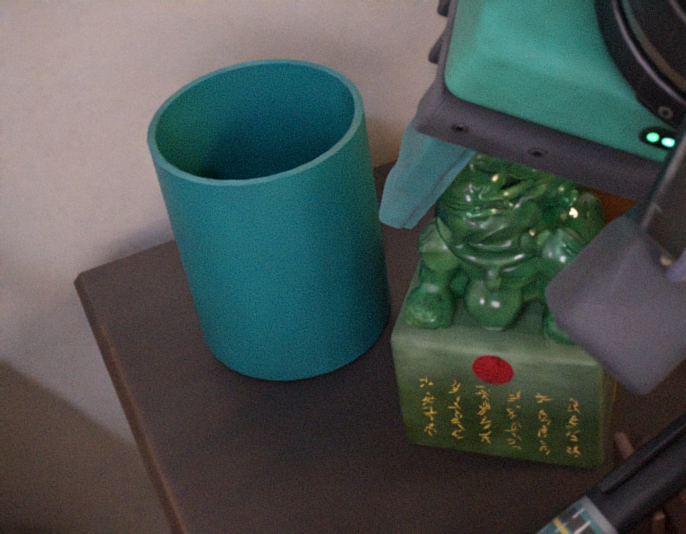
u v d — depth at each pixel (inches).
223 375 19.92
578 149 12.21
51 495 26.58
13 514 26.48
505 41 10.96
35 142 21.58
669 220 9.78
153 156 17.80
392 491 17.74
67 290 23.64
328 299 18.66
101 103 21.62
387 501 17.62
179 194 17.65
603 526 14.59
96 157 22.20
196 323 20.92
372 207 18.71
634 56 10.79
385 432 18.57
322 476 18.11
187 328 20.86
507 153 12.54
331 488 17.93
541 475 17.61
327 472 18.16
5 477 25.79
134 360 20.45
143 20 21.01
